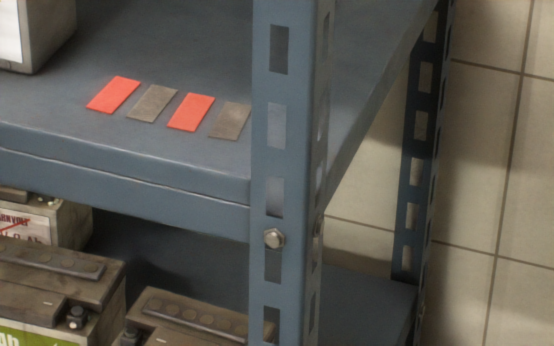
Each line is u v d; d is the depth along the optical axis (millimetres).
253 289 899
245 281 1371
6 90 963
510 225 1342
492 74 1259
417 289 1369
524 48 1234
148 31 1030
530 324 1399
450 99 1287
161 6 1060
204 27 1037
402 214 1338
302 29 780
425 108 1265
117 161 884
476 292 1399
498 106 1275
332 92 973
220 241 1418
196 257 1397
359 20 1052
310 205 854
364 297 1357
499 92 1266
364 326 1325
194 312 1135
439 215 1363
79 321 1173
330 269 1389
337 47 1020
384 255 1412
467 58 1258
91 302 1188
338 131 936
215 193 872
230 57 1005
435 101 1258
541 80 1246
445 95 1242
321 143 847
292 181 841
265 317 1330
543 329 1397
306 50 787
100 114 943
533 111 1266
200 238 1421
